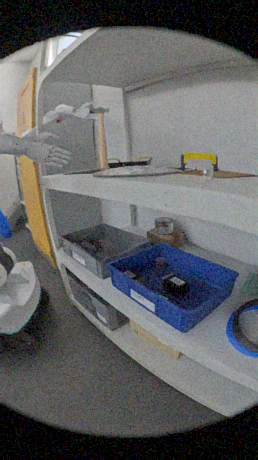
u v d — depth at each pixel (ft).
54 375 2.407
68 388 2.176
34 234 6.196
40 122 2.725
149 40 1.402
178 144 3.204
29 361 2.624
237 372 1.161
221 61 1.752
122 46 1.572
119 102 3.816
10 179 10.038
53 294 4.643
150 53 1.794
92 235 3.911
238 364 1.241
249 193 0.973
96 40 1.352
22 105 4.149
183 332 1.730
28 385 2.092
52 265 5.492
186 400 1.893
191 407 1.742
